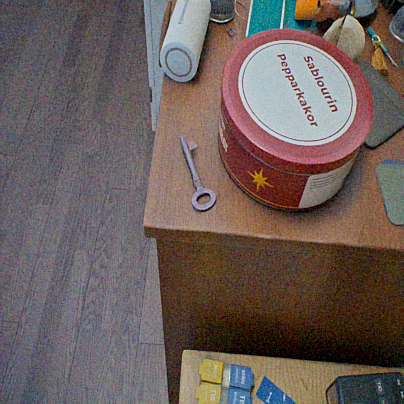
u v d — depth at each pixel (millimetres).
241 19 607
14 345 1201
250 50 460
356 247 430
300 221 438
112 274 1329
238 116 409
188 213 435
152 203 438
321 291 520
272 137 398
